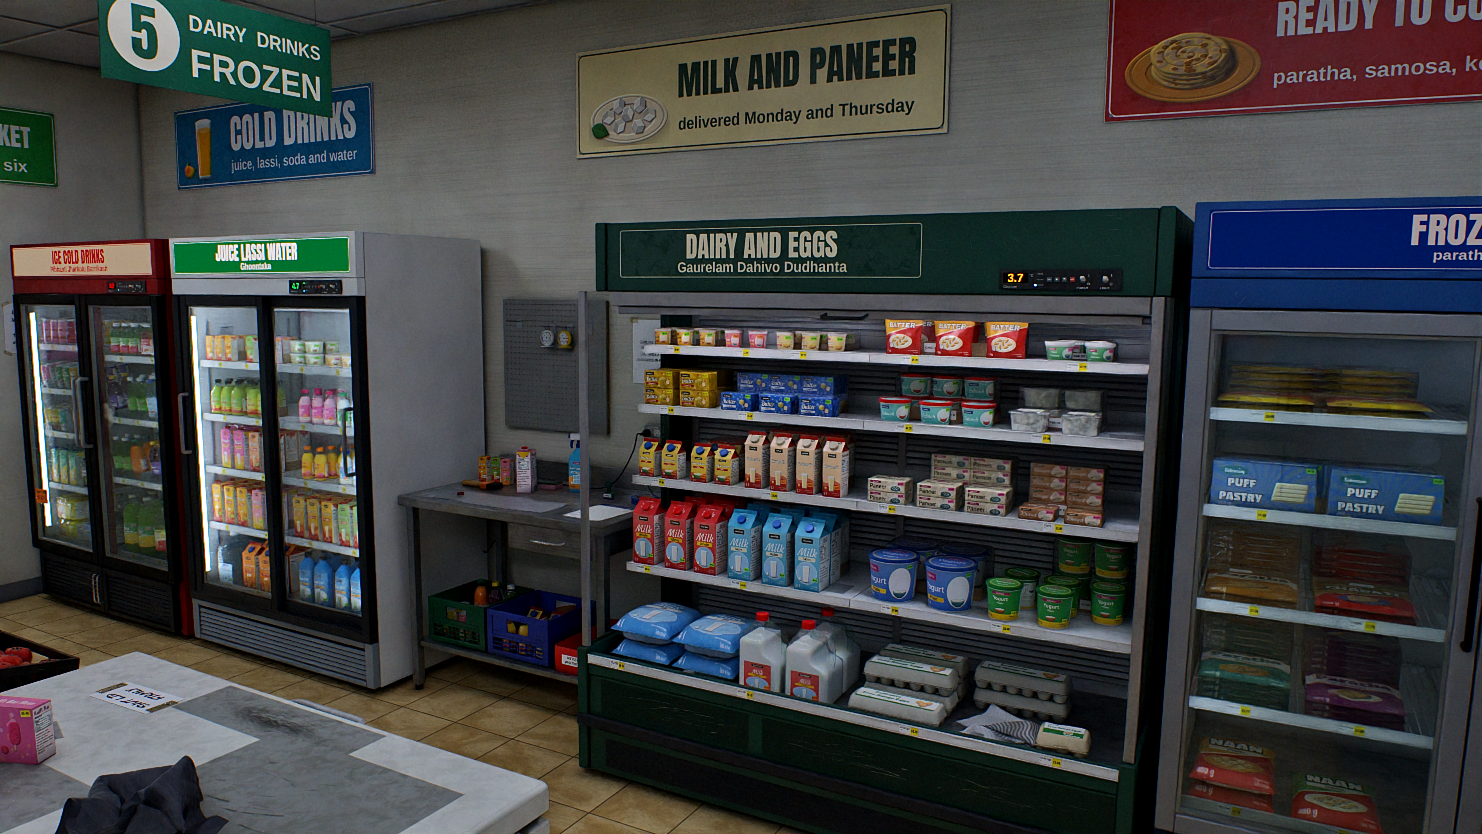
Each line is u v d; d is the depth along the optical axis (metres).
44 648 2.601
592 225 4.451
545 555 4.787
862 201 3.830
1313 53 3.055
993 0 3.514
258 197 5.532
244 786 1.749
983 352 3.227
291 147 5.345
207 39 3.047
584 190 4.452
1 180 5.356
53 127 5.570
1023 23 3.473
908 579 3.272
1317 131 3.081
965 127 3.610
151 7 2.886
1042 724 3.008
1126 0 3.298
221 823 1.583
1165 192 3.313
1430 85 2.918
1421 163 2.957
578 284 4.522
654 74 4.205
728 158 4.088
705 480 3.606
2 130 5.341
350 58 5.073
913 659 3.381
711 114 4.095
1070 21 3.398
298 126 5.301
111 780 1.662
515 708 4.221
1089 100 3.397
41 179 5.536
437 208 4.888
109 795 1.582
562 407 4.608
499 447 4.855
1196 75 3.221
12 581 5.553
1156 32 3.264
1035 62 3.468
